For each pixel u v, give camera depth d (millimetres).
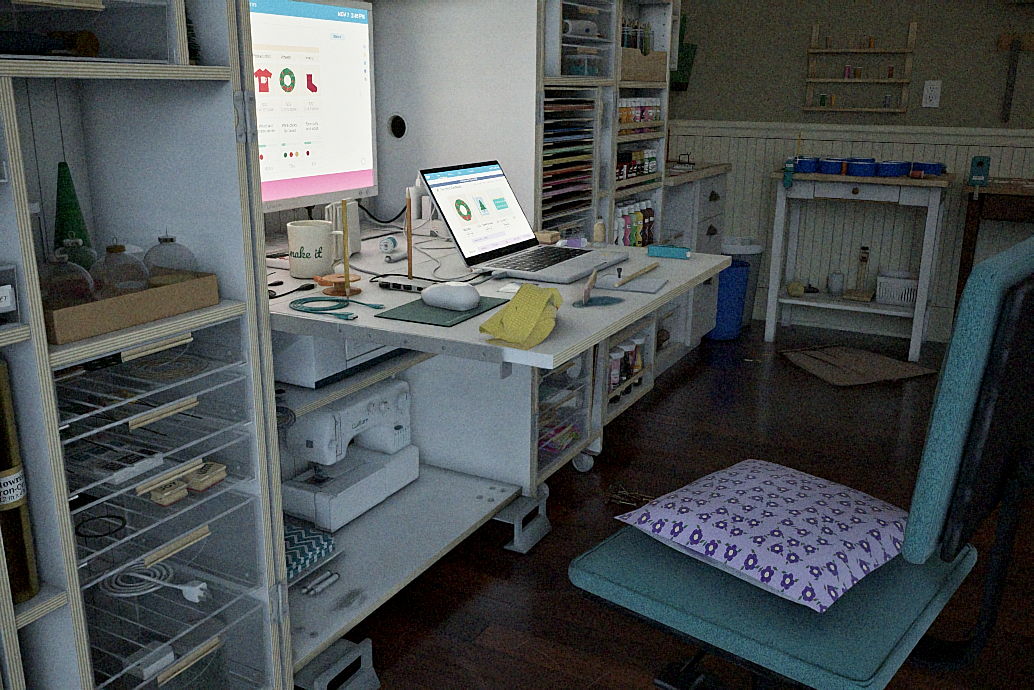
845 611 1176
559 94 2469
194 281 1320
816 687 1087
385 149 2335
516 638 1903
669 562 1303
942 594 1250
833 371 3694
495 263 1780
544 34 2105
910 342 3878
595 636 1914
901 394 3461
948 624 1971
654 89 2893
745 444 2957
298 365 1850
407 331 1333
